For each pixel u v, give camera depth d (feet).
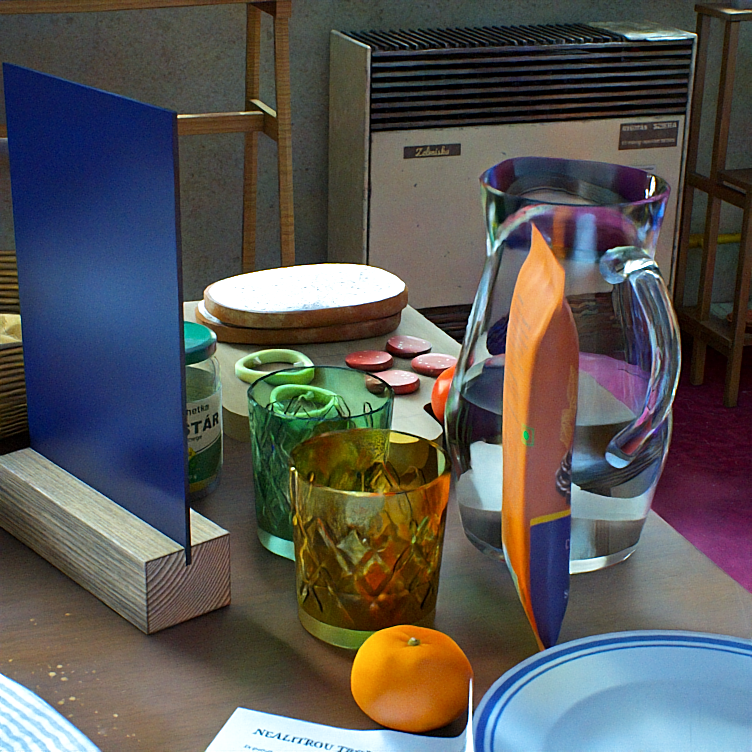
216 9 9.142
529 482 2.239
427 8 9.596
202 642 2.420
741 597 2.593
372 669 2.174
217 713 2.238
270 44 9.328
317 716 2.236
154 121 2.219
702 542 8.244
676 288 10.495
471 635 2.458
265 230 9.733
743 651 2.257
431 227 9.237
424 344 3.500
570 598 2.577
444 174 9.146
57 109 2.426
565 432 2.209
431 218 9.216
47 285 2.588
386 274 3.748
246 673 2.339
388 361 3.389
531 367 2.178
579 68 9.225
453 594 2.581
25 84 2.487
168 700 2.266
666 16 10.191
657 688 2.201
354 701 2.274
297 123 9.561
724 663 2.238
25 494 2.661
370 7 9.466
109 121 2.314
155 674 2.331
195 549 2.446
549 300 2.167
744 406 10.075
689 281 10.984
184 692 2.287
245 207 8.857
